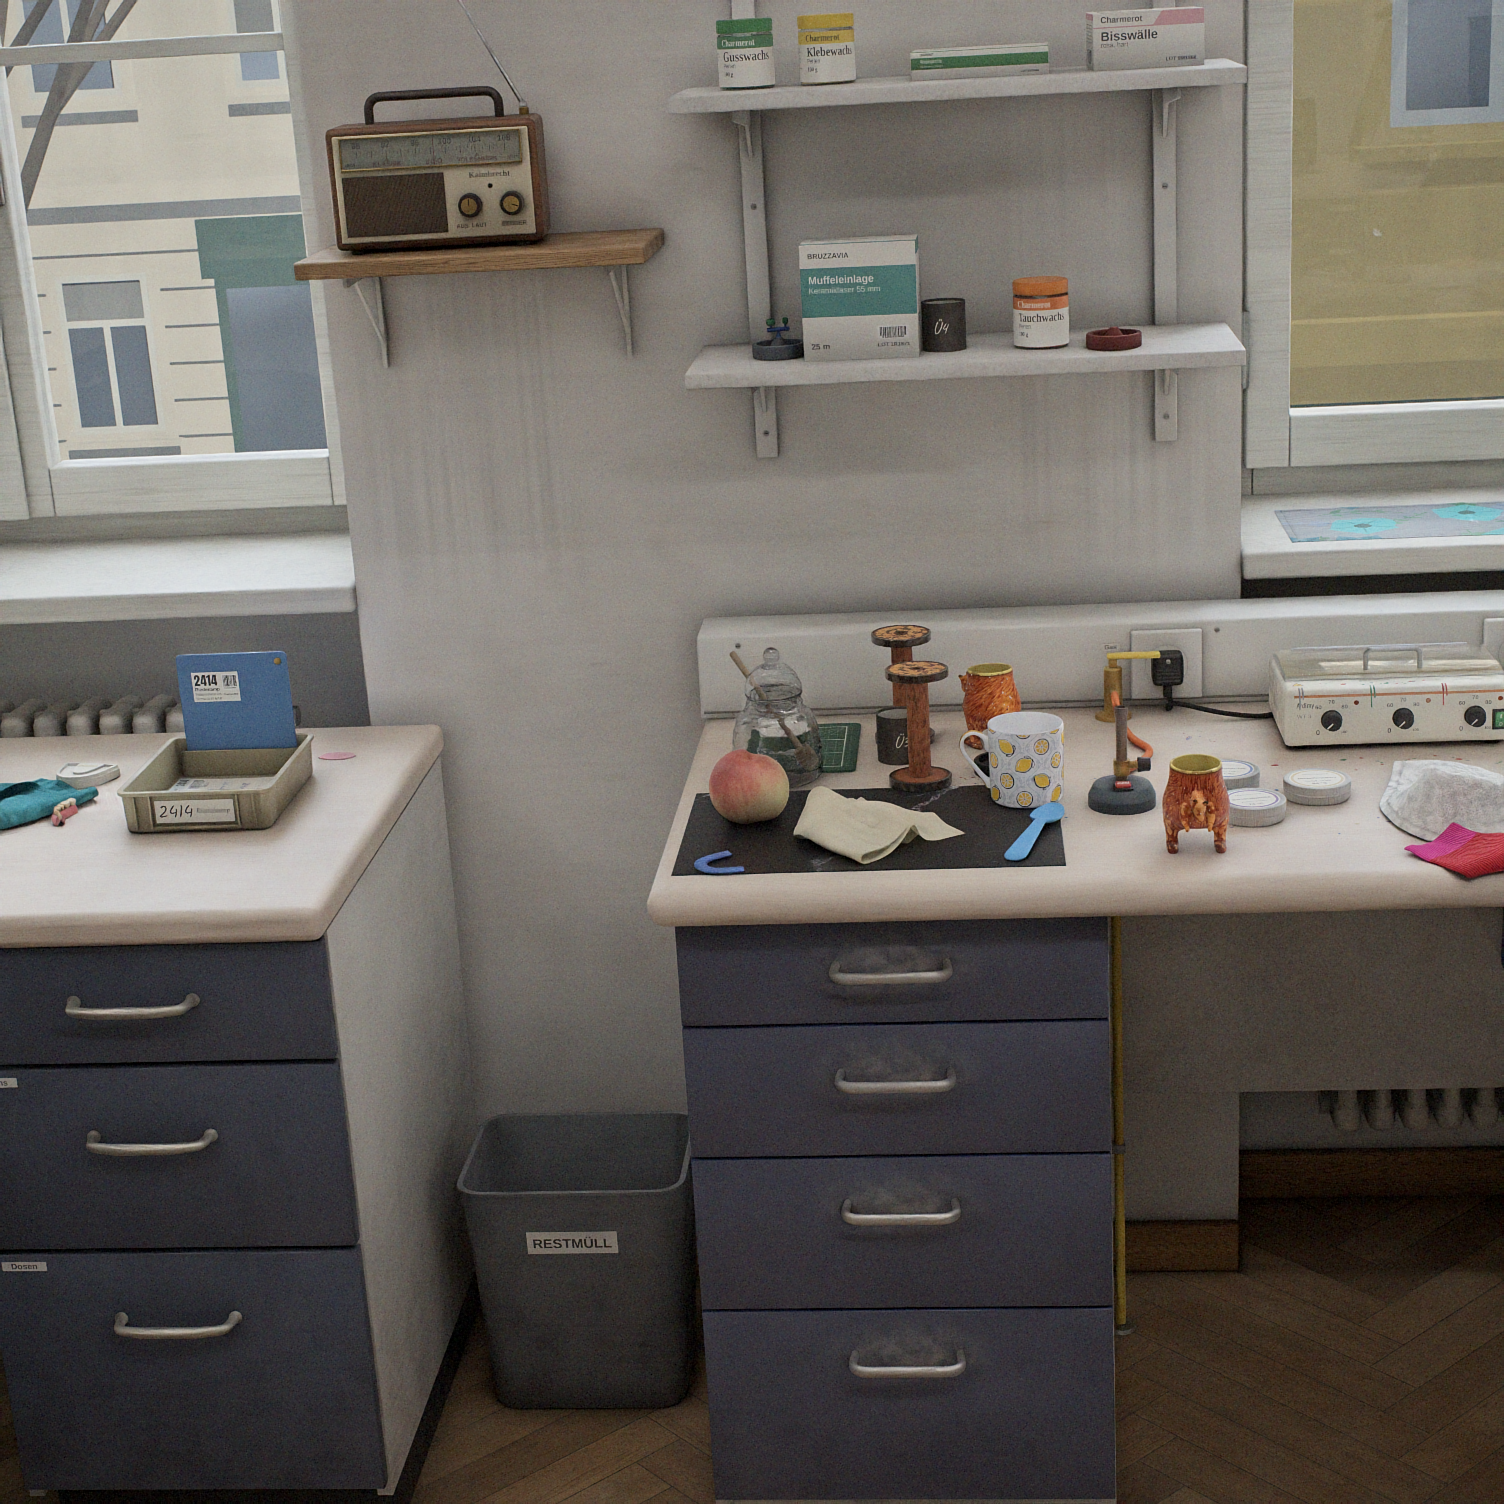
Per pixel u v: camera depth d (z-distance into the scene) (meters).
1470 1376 3.009
